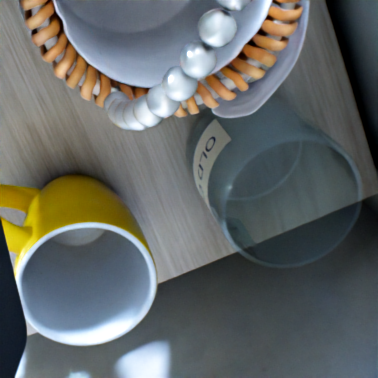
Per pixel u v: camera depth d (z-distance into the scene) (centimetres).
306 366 49.9
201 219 54.2
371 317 51.5
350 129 52.7
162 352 57.6
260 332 55.0
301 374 49.5
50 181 51.7
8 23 48.6
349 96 51.9
